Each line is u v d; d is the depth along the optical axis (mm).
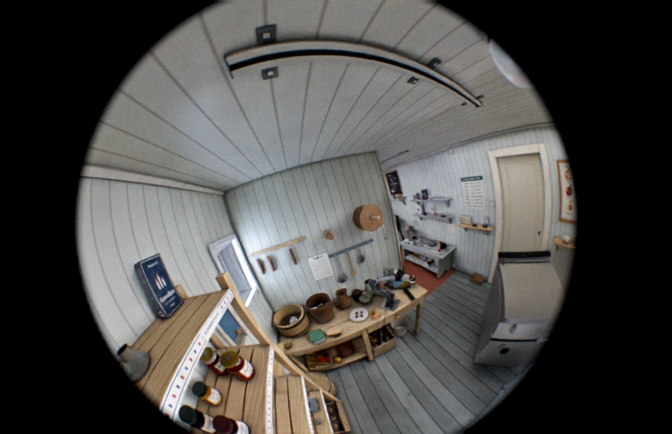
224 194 1114
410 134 962
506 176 826
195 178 600
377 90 380
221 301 319
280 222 1265
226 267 1073
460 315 1157
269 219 1241
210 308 276
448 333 1035
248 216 1197
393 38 122
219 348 399
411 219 3094
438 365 726
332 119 578
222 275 387
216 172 681
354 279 1488
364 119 631
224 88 200
